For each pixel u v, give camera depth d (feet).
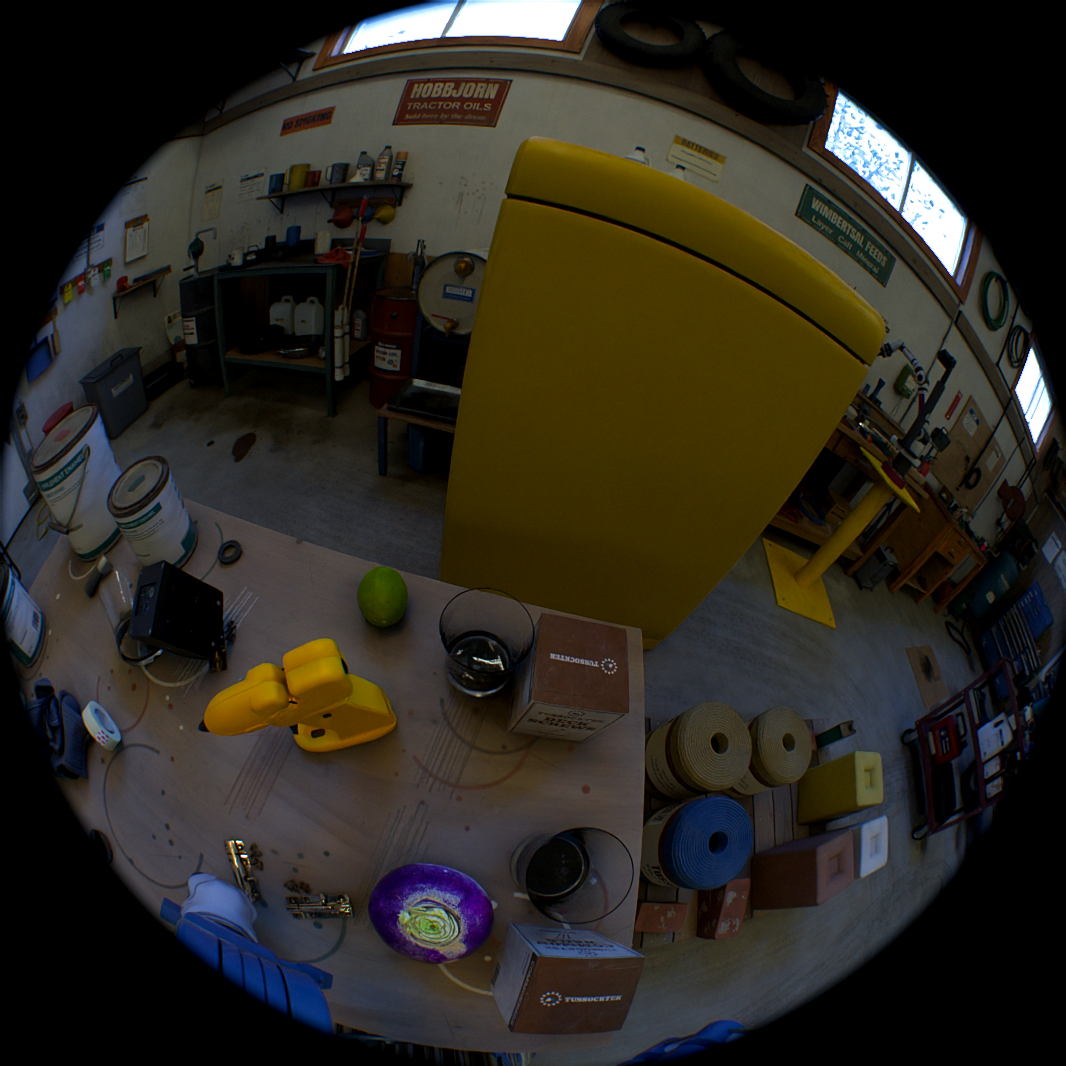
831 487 7.607
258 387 6.191
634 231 1.599
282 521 4.234
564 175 1.270
